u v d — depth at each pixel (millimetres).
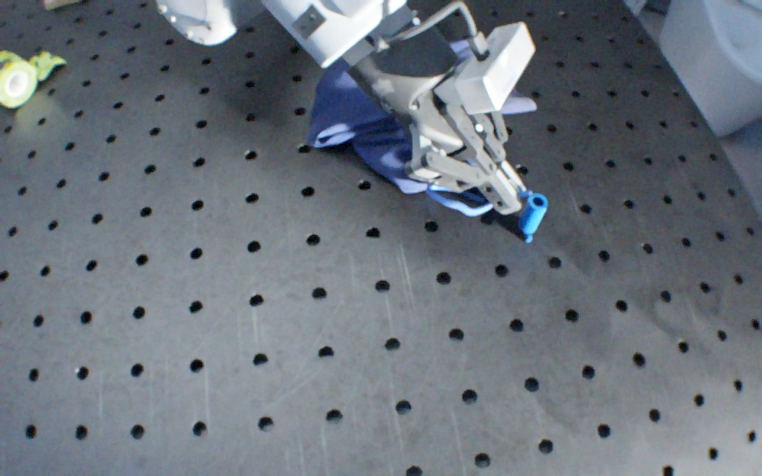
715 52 1213
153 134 529
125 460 354
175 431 368
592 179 491
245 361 399
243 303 424
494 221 465
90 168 496
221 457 360
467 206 473
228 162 498
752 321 416
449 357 402
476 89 329
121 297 424
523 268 441
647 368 392
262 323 415
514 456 360
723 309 417
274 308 422
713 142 526
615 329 411
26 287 427
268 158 500
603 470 351
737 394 374
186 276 436
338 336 410
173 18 431
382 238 456
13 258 442
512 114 533
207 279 434
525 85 557
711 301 422
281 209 470
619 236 458
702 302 422
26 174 494
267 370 396
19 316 411
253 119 538
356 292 430
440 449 365
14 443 352
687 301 423
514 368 396
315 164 496
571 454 359
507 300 426
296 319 417
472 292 430
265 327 414
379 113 490
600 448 360
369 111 495
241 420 375
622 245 453
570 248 451
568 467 354
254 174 490
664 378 387
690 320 413
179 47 590
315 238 464
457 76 367
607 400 380
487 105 333
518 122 527
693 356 395
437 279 449
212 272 438
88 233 457
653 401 377
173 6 421
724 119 1386
